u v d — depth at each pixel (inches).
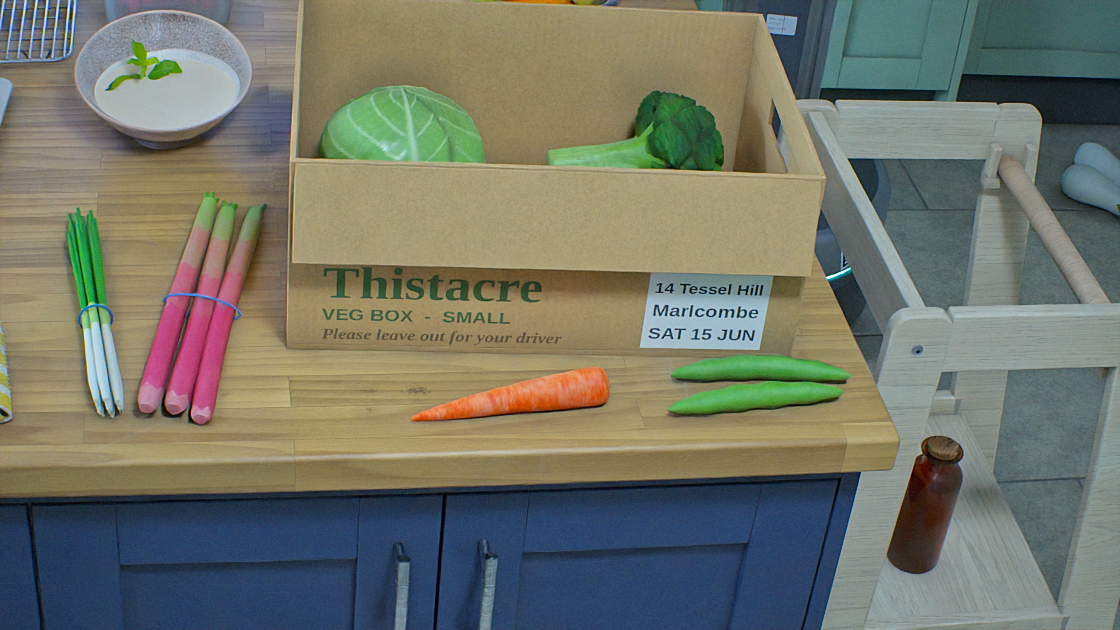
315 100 72.11
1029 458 121.18
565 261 62.34
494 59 71.80
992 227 89.99
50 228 68.95
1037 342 73.52
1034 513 116.76
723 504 65.26
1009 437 122.79
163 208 70.71
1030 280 138.31
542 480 62.14
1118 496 79.58
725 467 63.11
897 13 143.72
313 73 71.42
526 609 67.20
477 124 73.42
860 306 129.06
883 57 145.69
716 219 62.44
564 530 64.78
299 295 63.23
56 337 63.73
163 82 74.69
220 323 64.19
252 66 74.78
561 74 72.46
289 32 82.86
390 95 67.85
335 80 71.69
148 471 59.30
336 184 60.56
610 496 64.18
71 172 72.15
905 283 73.85
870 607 84.56
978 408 96.86
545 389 62.48
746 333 65.87
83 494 59.44
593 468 62.18
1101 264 141.14
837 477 65.40
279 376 63.23
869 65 145.77
